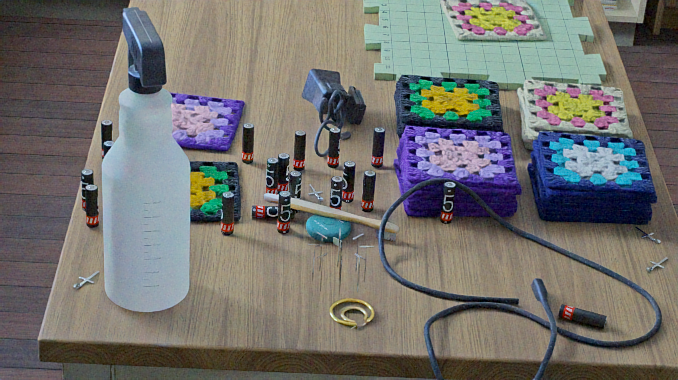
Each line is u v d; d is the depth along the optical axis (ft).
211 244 5.669
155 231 5.116
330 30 7.284
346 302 5.401
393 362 5.174
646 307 5.475
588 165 6.026
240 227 5.778
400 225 5.850
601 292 5.540
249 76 6.835
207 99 6.578
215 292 5.410
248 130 6.100
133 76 4.933
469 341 5.245
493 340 5.258
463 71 6.917
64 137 11.351
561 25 7.394
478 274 5.596
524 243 5.790
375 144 6.156
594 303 5.478
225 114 6.477
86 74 12.218
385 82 6.856
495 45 7.165
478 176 5.906
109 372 5.295
